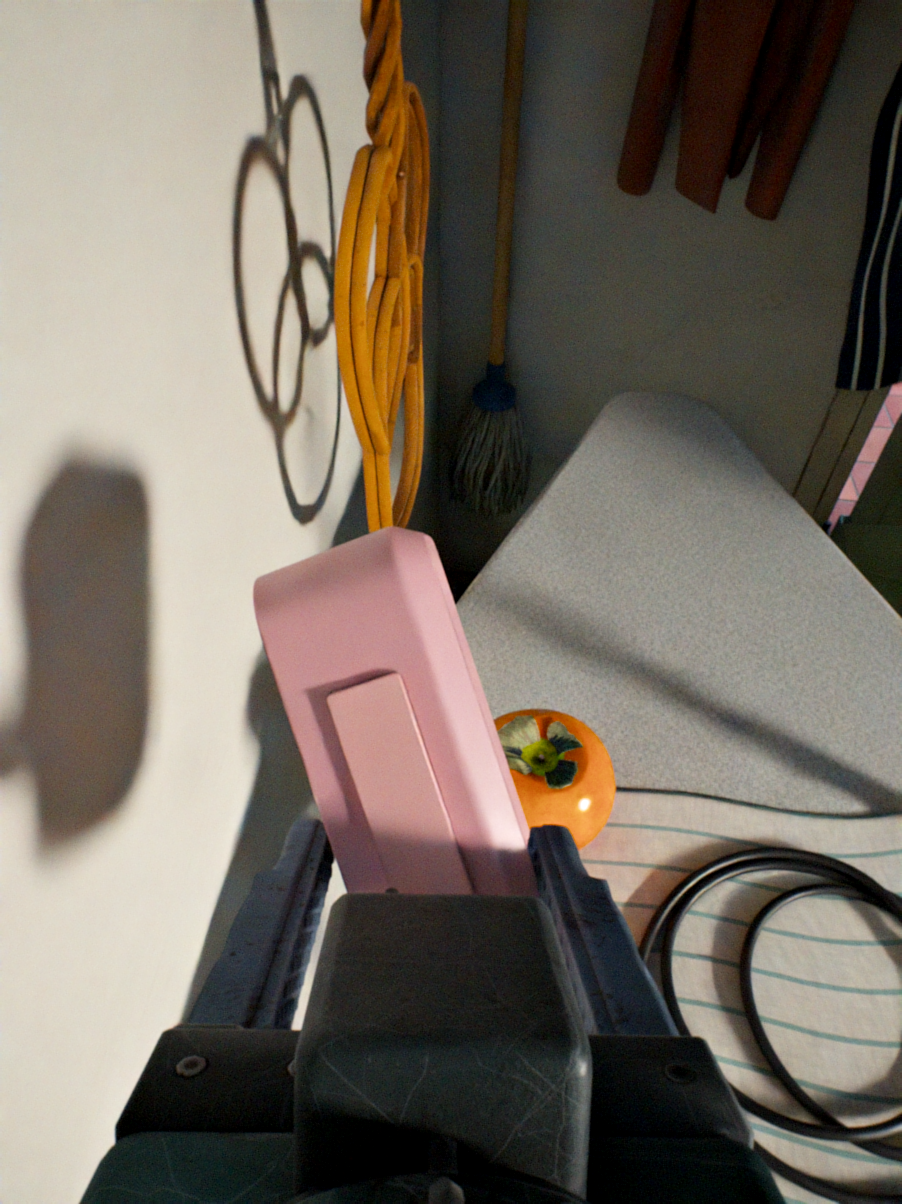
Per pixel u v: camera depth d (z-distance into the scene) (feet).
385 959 0.333
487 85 3.686
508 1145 0.285
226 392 1.344
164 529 1.148
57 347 0.849
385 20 1.220
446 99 3.744
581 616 1.865
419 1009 0.301
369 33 1.238
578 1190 0.289
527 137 3.823
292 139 1.586
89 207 0.887
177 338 1.138
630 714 1.686
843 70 3.509
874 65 3.485
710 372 4.593
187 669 1.279
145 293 1.033
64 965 0.978
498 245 3.891
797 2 2.996
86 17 0.854
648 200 3.969
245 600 1.534
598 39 3.517
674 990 1.311
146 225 1.021
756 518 2.095
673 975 1.340
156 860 1.224
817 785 1.581
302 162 1.664
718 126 3.224
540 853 0.693
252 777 1.681
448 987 0.315
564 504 2.123
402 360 1.634
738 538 2.044
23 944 0.885
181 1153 0.320
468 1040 0.286
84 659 0.959
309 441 1.899
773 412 4.738
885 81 3.521
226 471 1.375
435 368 4.537
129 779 1.108
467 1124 0.283
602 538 2.039
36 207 0.794
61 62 0.816
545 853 0.692
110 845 1.069
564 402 4.837
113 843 1.077
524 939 0.352
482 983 0.319
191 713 1.312
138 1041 1.218
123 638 1.053
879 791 1.574
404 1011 0.300
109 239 0.935
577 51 3.557
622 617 1.864
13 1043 0.883
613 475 2.205
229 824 1.558
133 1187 0.304
